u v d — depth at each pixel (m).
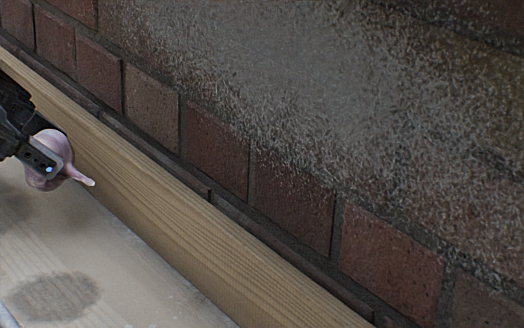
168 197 0.820
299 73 0.691
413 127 0.602
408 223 0.628
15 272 0.829
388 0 0.594
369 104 0.633
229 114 0.786
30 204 0.944
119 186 0.902
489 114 0.539
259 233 0.781
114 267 0.843
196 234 0.792
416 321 0.640
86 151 0.949
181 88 0.845
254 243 0.737
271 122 0.728
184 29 0.810
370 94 0.630
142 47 0.881
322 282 0.721
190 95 0.834
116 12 0.908
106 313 0.778
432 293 0.620
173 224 0.824
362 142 0.640
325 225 0.701
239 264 0.743
